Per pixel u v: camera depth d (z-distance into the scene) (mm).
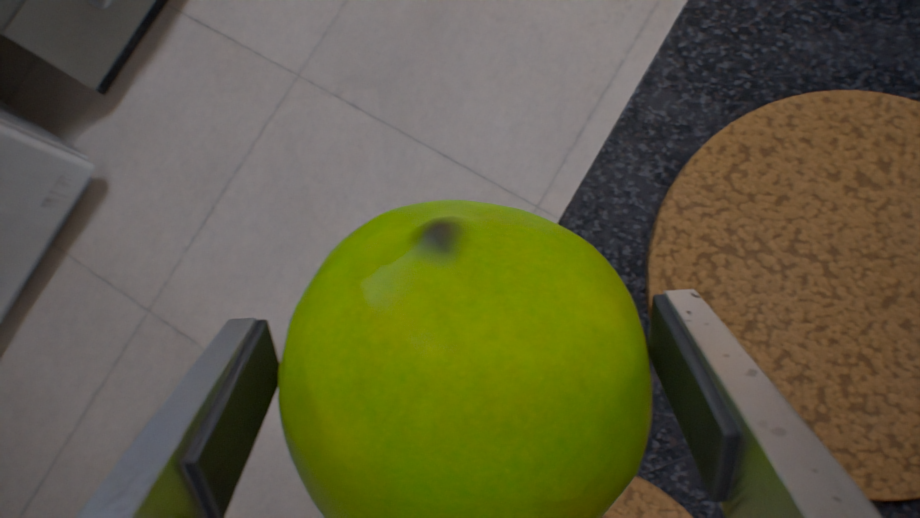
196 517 77
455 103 1241
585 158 1192
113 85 1340
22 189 1082
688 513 241
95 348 1245
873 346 242
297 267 1223
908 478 233
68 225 1297
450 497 77
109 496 66
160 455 72
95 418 1221
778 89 272
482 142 1221
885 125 255
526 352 79
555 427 78
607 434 82
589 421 80
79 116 1337
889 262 246
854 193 252
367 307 83
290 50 1303
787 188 255
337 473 82
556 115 1213
